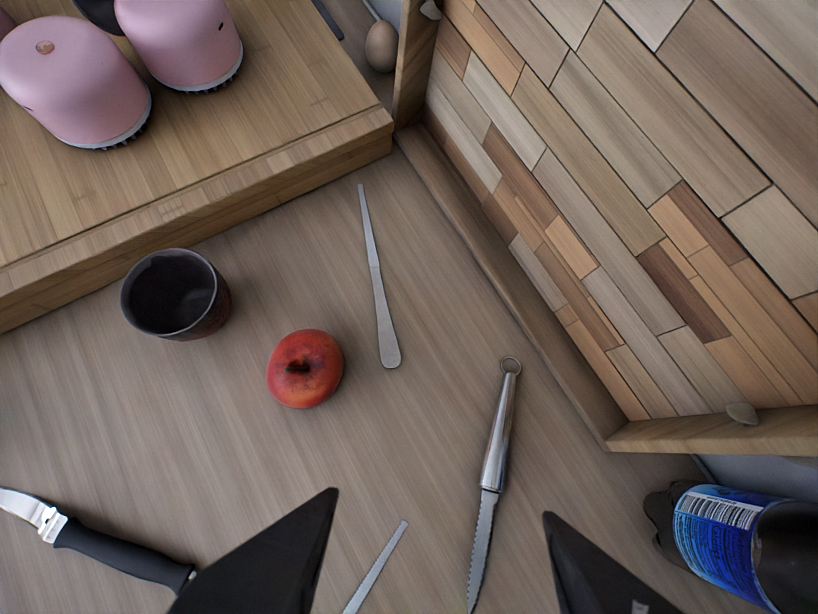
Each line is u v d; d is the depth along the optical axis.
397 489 0.352
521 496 0.356
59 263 0.340
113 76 0.329
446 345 0.393
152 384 0.365
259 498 0.343
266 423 0.361
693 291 0.252
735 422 0.252
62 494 0.335
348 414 0.368
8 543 0.323
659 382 0.314
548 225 0.343
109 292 0.388
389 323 0.392
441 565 0.337
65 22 0.323
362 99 0.410
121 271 0.381
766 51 0.170
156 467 0.345
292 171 0.388
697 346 0.269
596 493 0.361
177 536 0.331
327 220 0.425
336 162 0.413
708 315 0.250
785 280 0.204
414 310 0.401
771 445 0.216
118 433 0.351
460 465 0.361
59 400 0.356
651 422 0.336
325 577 0.329
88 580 0.319
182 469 0.346
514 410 0.378
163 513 0.335
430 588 0.331
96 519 0.331
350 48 0.496
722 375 0.262
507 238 0.409
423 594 0.330
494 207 0.404
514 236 0.396
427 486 0.354
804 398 0.222
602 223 0.291
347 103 0.408
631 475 0.367
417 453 0.362
